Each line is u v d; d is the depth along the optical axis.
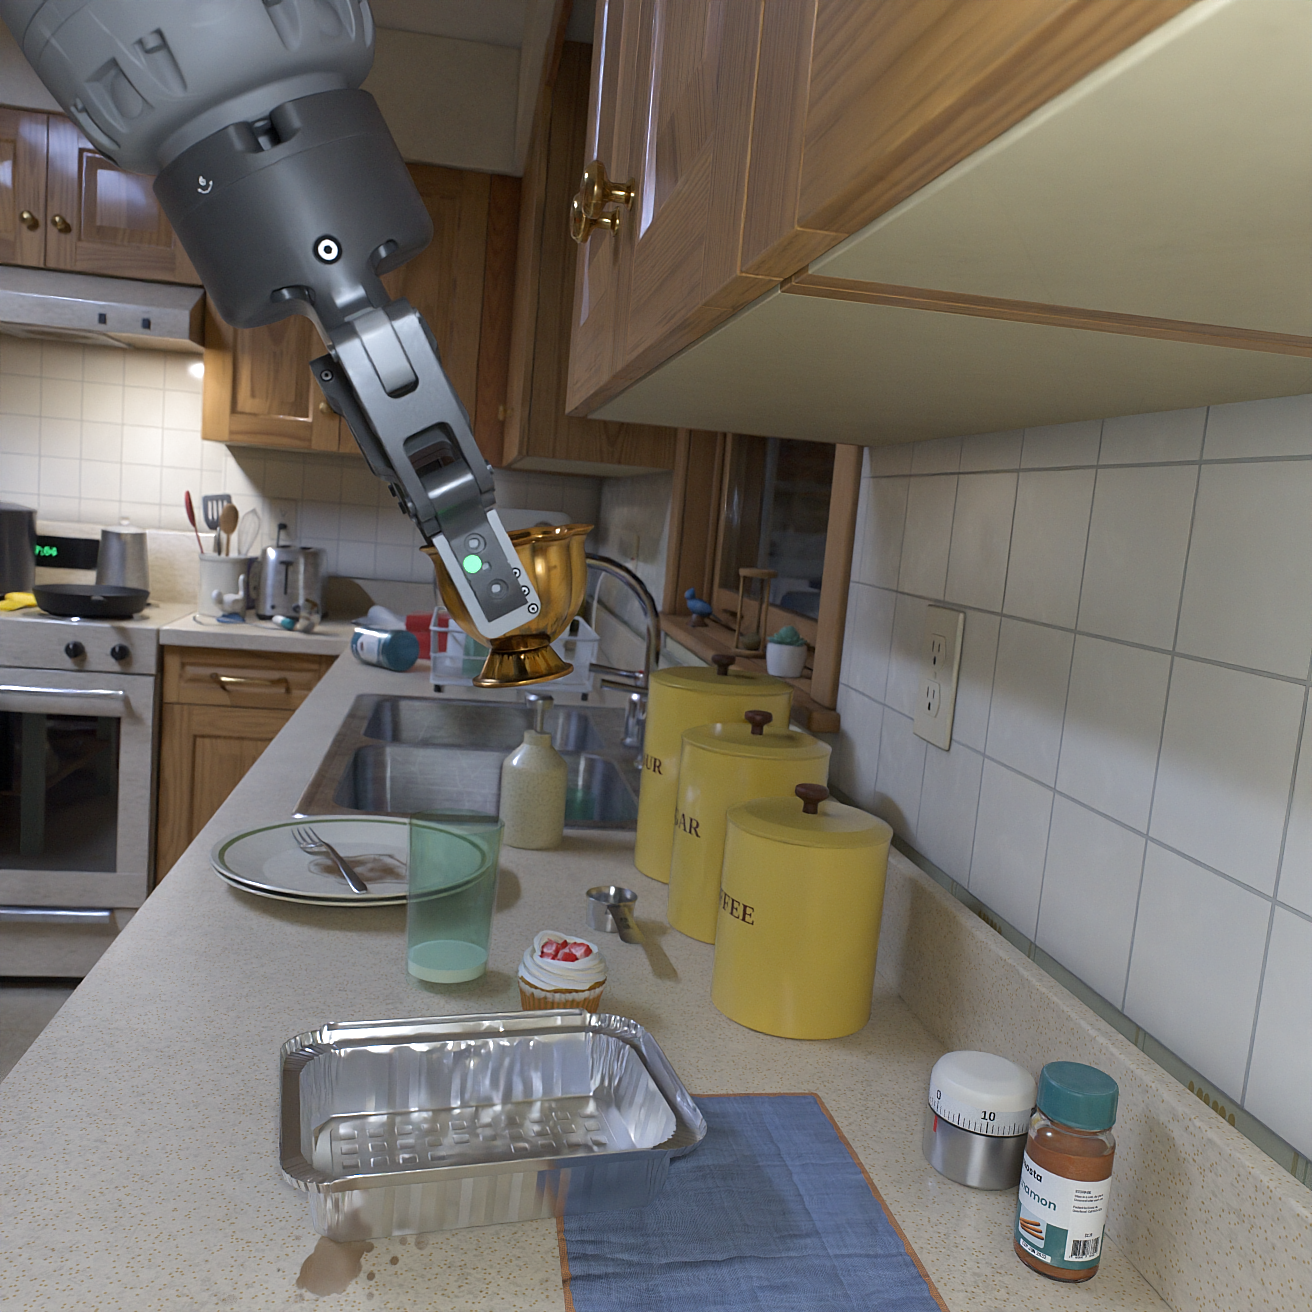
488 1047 0.714
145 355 3.250
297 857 1.119
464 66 2.968
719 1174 0.656
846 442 1.148
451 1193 0.581
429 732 2.069
